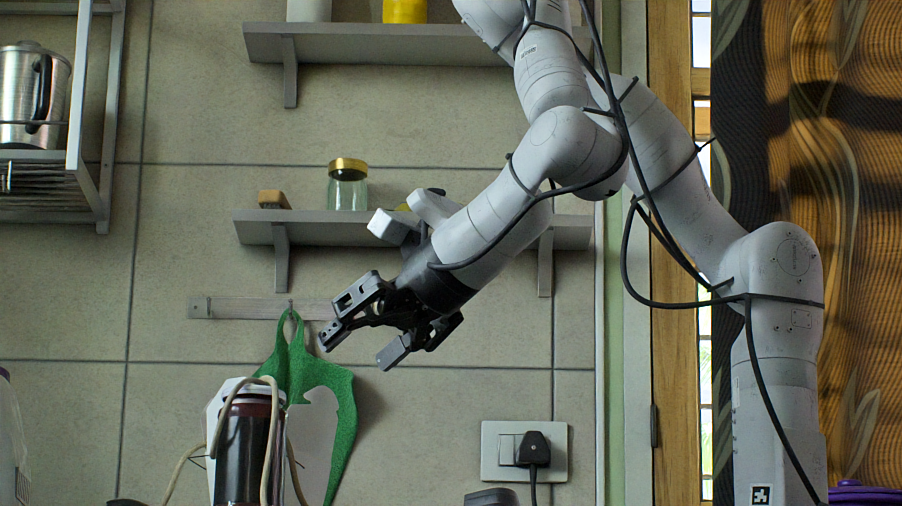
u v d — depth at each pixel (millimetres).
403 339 2136
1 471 2226
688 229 2260
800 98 2959
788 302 2201
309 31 2922
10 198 2970
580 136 1950
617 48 3052
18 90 2828
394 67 3034
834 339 2855
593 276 2930
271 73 3032
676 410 2873
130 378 2883
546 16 2118
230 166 2985
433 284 2030
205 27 3056
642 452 2852
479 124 3005
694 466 2847
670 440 2859
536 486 2833
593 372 2885
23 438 2349
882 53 2920
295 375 2857
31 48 2844
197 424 2862
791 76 2962
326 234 2897
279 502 2142
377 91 3022
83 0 2784
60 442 2854
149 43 3050
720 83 2883
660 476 2843
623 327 2912
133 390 2878
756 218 2801
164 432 2858
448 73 3031
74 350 2897
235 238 2950
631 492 2834
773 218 2810
